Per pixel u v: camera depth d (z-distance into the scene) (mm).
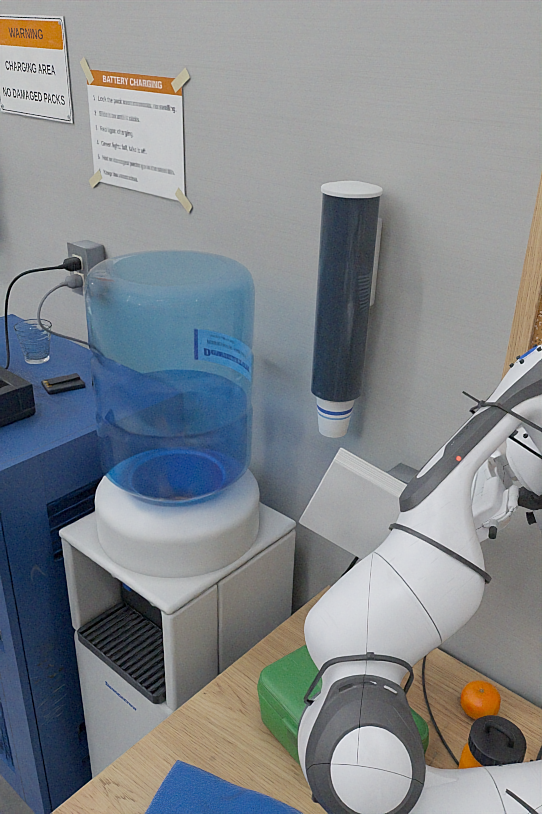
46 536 1400
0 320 1892
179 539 1216
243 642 1398
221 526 1242
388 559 714
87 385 1573
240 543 1288
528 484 870
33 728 1552
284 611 1483
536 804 652
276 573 1407
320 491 1007
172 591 1221
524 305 1002
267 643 1313
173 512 1236
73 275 1624
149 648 1401
